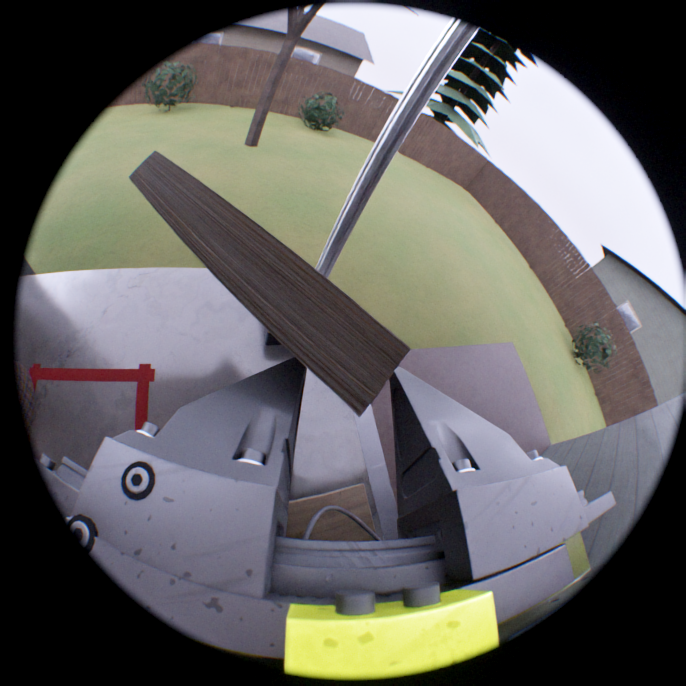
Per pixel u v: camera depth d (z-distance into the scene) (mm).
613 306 4006
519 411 1739
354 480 254
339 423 284
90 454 137
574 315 5138
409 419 74
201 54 2277
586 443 1245
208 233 68
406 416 77
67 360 158
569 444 1453
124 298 228
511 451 55
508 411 1665
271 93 2189
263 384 72
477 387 1623
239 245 67
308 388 289
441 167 7172
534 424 1765
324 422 276
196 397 226
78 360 167
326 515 213
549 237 5553
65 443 123
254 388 68
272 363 285
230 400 60
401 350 62
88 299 199
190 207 70
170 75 2400
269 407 61
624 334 3747
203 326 266
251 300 64
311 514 208
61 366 151
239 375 260
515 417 1674
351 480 253
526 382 2017
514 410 1710
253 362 275
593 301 4554
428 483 53
